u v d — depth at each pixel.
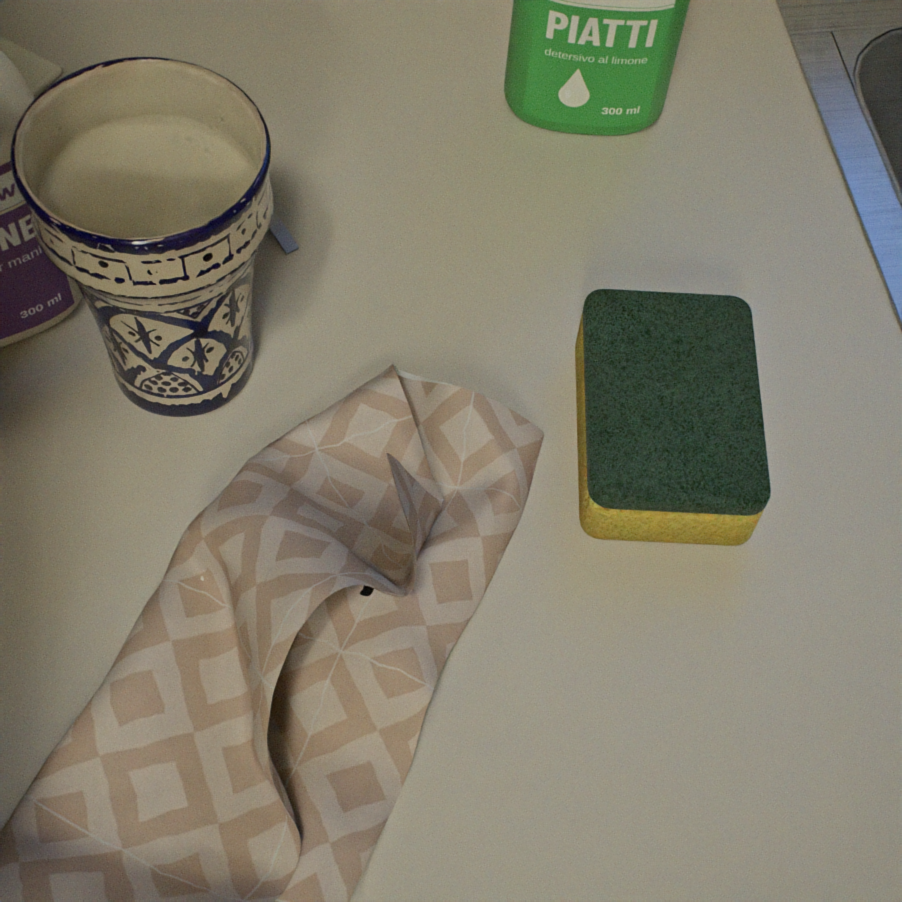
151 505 0.517
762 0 0.682
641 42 0.579
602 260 0.591
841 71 0.655
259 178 0.445
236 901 0.433
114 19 0.647
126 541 0.508
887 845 0.468
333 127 0.622
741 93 0.648
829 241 0.605
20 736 0.469
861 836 0.469
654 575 0.514
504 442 0.523
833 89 0.649
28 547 0.505
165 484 0.522
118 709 0.455
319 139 0.617
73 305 0.551
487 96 0.638
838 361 0.571
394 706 0.466
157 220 0.516
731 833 0.466
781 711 0.490
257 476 0.494
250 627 0.444
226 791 0.456
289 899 0.443
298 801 0.459
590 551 0.518
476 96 0.637
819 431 0.553
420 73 0.642
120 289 0.449
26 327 0.541
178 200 0.509
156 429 0.534
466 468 0.522
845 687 0.496
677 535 0.514
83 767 0.450
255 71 0.636
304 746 0.471
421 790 0.467
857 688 0.496
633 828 0.465
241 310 0.500
